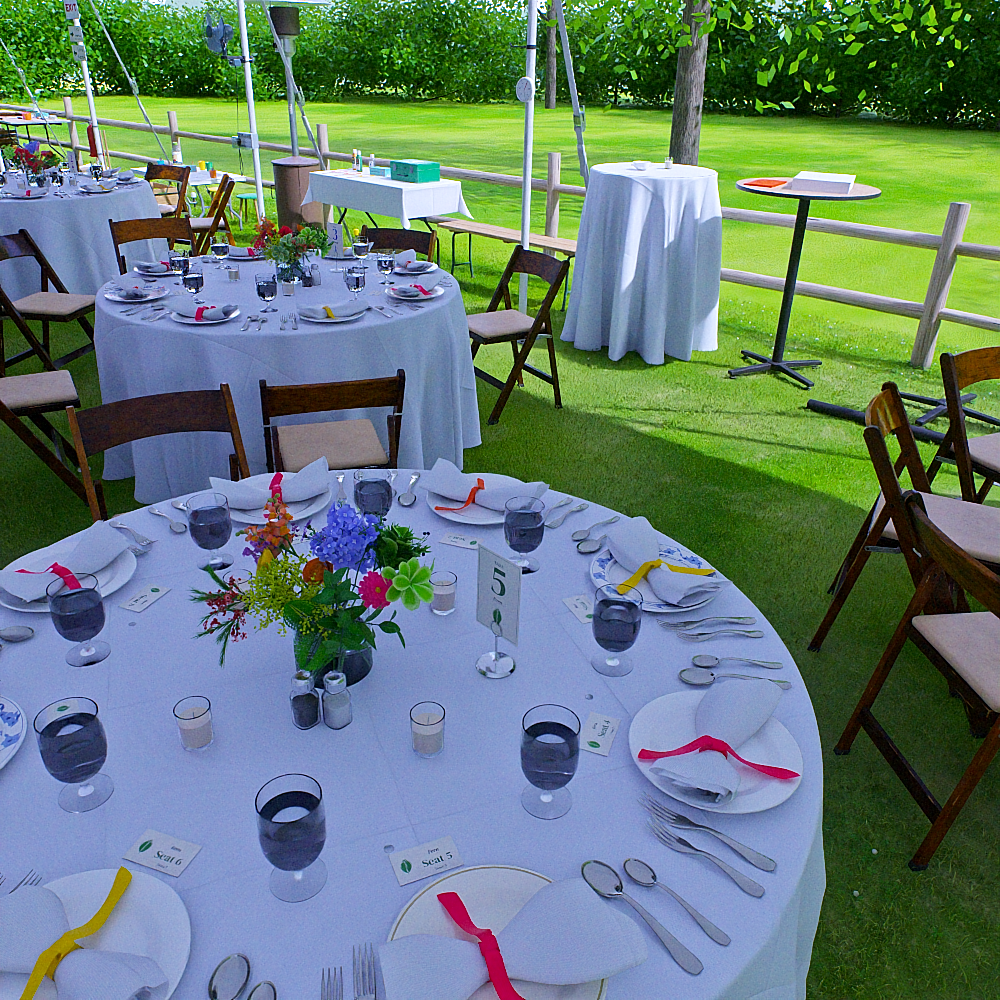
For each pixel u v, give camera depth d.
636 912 1.048
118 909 1.026
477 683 1.423
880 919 1.913
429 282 3.705
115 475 3.749
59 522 3.422
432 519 1.919
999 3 23.882
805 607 2.998
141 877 1.052
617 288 5.217
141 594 1.630
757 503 3.666
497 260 7.876
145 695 1.379
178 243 7.695
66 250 5.894
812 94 29.081
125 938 0.995
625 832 1.156
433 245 4.909
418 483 2.077
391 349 3.369
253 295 3.625
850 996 1.754
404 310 3.463
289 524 1.885
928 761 2.349
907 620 2.174
